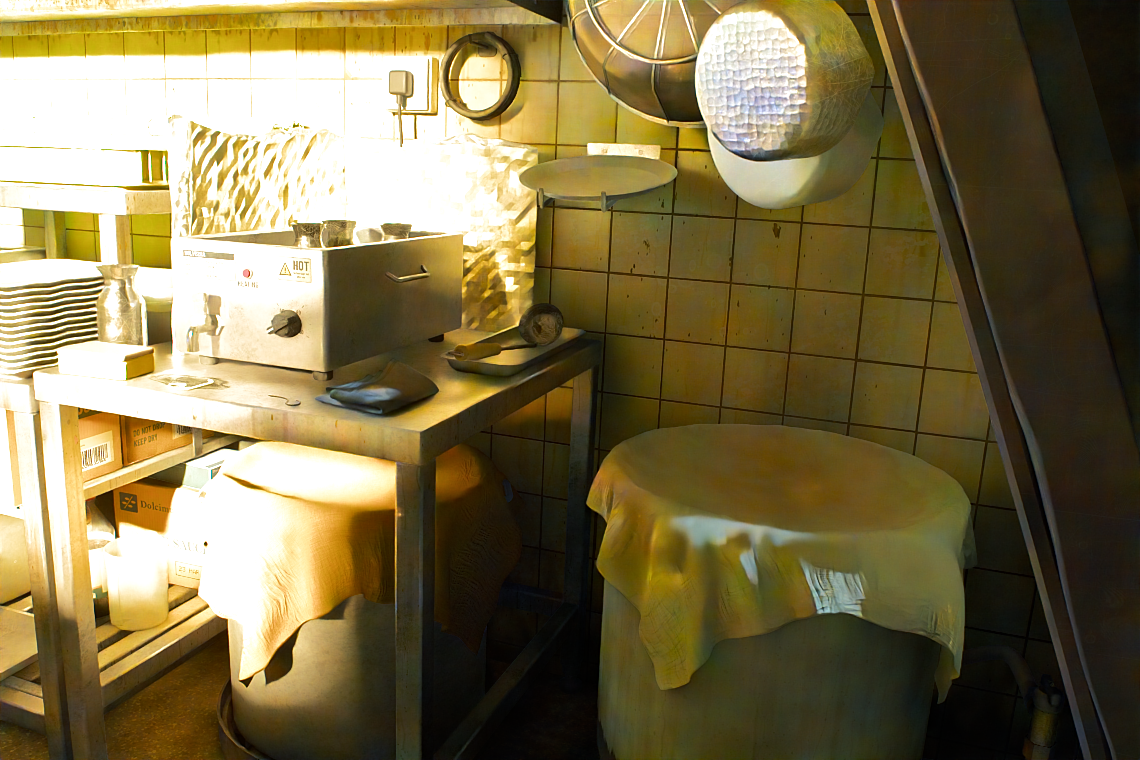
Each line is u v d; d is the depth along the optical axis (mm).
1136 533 679
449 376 1237
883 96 1334
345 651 1257
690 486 1195
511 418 1638
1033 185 651
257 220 1409
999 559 1399
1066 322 665
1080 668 744
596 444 1592
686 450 1290
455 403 1102
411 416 1038
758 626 960
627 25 1258
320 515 1208
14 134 1323
